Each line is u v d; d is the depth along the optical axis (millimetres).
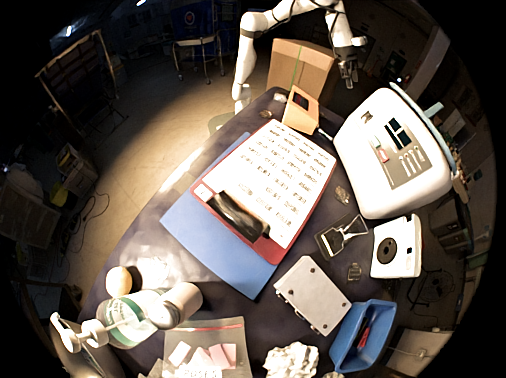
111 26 3447
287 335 173
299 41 1071
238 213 251
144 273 213
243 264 231
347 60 269
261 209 273
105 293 174
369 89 2874
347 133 302
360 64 4640
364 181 262
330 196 303
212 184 292
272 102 461
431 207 1103
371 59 3865
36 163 1220
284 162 325
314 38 4655
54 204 684
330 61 830
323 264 236
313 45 1060
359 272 220
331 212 286
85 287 612
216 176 301
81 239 805
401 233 177
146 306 127
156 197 286
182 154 1259
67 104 634
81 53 370
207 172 306
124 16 2961
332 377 90
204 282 218
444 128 1115
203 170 320
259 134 362
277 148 343
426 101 2722
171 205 280
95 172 1097
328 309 175
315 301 184
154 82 2107
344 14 153
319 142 380
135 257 224
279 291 196
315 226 271
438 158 95
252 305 203
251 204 276
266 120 408
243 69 553
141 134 1392
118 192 1057
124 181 1110
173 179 307
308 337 168
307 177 309
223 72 2029
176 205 273
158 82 2086
